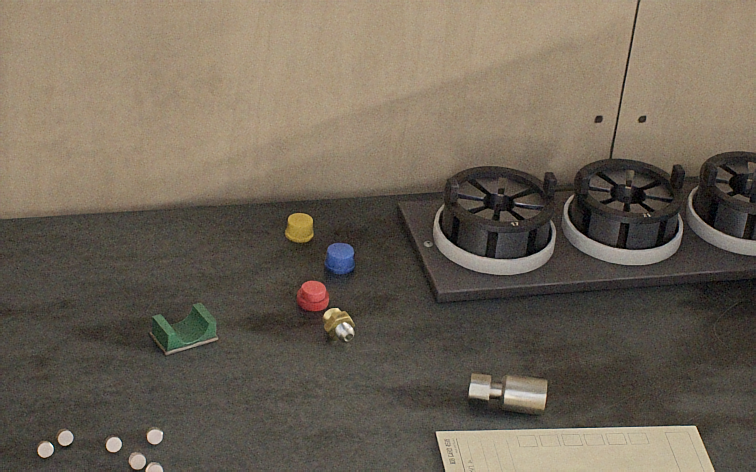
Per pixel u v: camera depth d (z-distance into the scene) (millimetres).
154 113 1702
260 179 1768
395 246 1725
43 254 1668
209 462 1467
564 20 1749
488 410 1547
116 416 1501
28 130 1681
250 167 1758
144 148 1720
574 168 1847
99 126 1696
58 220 1712
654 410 1565
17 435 1473
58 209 1734
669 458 1514
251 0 1661
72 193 1728
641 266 1711
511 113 1793
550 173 1702
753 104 1855
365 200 1781
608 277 1693
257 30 1679
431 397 1554
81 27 1637
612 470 1496
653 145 1854
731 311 1688
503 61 1758
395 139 1779
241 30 1675
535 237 1681
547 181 1698
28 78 1652
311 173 1778
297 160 1766
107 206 1745
